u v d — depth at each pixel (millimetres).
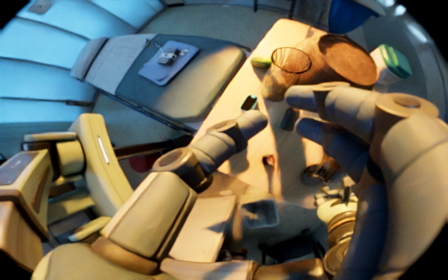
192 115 660
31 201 52
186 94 656
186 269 95
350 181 133
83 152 284
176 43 610
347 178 139
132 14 1002
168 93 680
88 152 279
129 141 1617
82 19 514
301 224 1172
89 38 882
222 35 1167
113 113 1663
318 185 347
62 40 567
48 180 143
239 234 1383
